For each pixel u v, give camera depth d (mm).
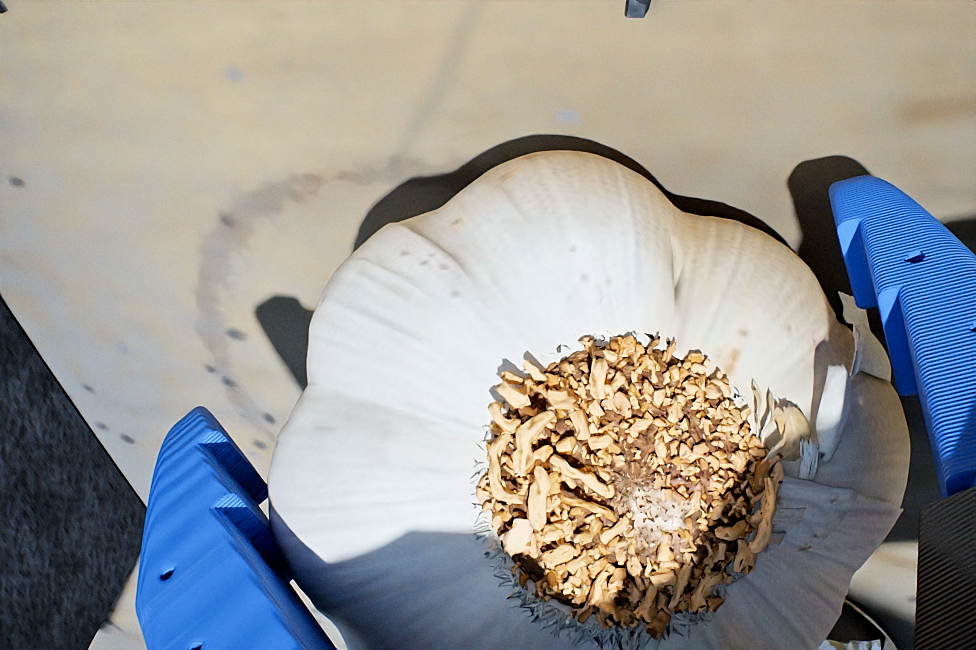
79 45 143
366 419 107
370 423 107
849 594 176
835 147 121
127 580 250
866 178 110
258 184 151
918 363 91
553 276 105
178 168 153
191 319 176
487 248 110
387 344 107
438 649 104
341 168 145
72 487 202
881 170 122
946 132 116
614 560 99
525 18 122
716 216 133
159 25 137
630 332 104
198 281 169
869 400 109
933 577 77
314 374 117
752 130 123
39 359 195
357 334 110
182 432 122
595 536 98
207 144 149
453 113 134
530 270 106
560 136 131
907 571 168
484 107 132
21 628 190
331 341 114
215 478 113
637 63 122
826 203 127
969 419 85
